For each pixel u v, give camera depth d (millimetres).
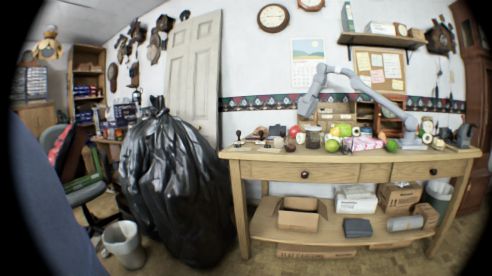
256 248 987
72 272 82
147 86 1649
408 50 877
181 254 807
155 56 1497
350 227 797
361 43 981
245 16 1205
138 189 875
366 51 991
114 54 1785
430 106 894
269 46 1206
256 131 1052
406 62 906
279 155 664
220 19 1225
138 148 894
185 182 698
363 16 939
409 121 568
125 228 803
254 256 916
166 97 1402
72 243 111
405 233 656
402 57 902
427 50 811
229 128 1435
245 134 1403
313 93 904
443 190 816
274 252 941
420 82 894
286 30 1143
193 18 1300
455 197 459
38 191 82
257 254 932
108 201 1399
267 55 1225
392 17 858
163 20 1319
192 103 1314
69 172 709
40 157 109
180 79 1364
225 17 1253
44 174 105
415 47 811
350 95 1104
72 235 120
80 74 1581
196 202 751
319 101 1182
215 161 914
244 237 845
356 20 966
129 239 672
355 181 609
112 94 1917
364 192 968
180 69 1360
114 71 1740
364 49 989
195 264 748
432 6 677
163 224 793
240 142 868
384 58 955
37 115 941
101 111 1641
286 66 1202
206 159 863
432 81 849
